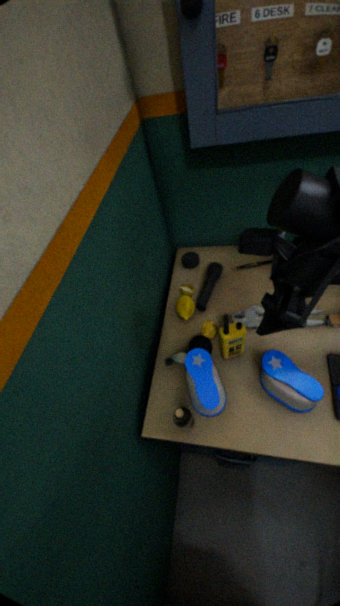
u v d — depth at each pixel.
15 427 0.252
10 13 0.227
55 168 0.304
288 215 0.262
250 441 0.520
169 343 0.682
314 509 0.991
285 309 0.301
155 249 0.706
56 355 0.308
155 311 0.717
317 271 0.306
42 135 0.283
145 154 0.613
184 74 0.448
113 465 0.470
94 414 0.399
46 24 0.280
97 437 0.410
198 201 0.744
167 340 0.688
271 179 0.664
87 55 0.366
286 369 0.515
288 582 0.882
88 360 0.377
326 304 0.674
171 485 0.971
